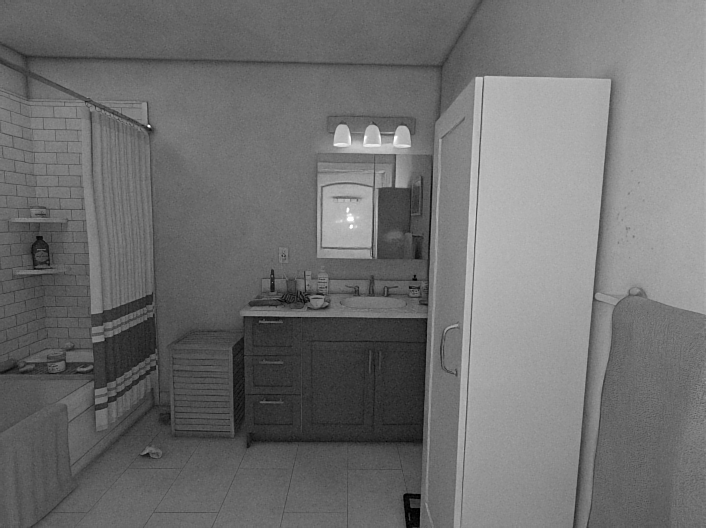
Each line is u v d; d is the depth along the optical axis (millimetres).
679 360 570
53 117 2460
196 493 1827
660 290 720
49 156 2484
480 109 852
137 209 2320
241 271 2598
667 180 708
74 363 2286
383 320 2112
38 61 2430
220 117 2486
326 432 2179
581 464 952
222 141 2502
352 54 2316
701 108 641
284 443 2248
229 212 2553
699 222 642
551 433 937
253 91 2471
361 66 2466
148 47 2266
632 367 654
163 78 2453
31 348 2492
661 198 720
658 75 732
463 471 949
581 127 858
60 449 1796
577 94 850
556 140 860
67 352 2547
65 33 2109
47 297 2584
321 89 2477
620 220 828
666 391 600
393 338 2125
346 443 2258
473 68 1832
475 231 886
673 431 571
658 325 608
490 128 855
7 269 2308
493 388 922
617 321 696
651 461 630
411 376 2159
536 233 882
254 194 2543
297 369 2135
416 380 2162
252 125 2494
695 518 528
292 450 2181
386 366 2150
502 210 875
